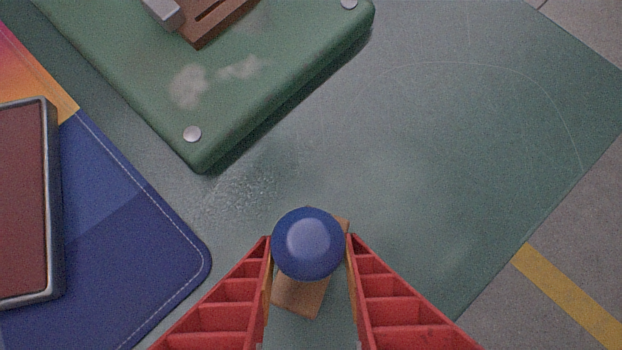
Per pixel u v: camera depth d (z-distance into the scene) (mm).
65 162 255
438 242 238
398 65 273
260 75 249
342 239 177
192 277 233
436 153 254
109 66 253
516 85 267
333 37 257
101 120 265
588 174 1043
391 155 254
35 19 288
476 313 951
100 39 259
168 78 250
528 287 966
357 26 263
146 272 234
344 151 256
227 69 251
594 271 974
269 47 255
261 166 254
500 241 238
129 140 260
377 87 268
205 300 148
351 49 277
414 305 145
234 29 259
